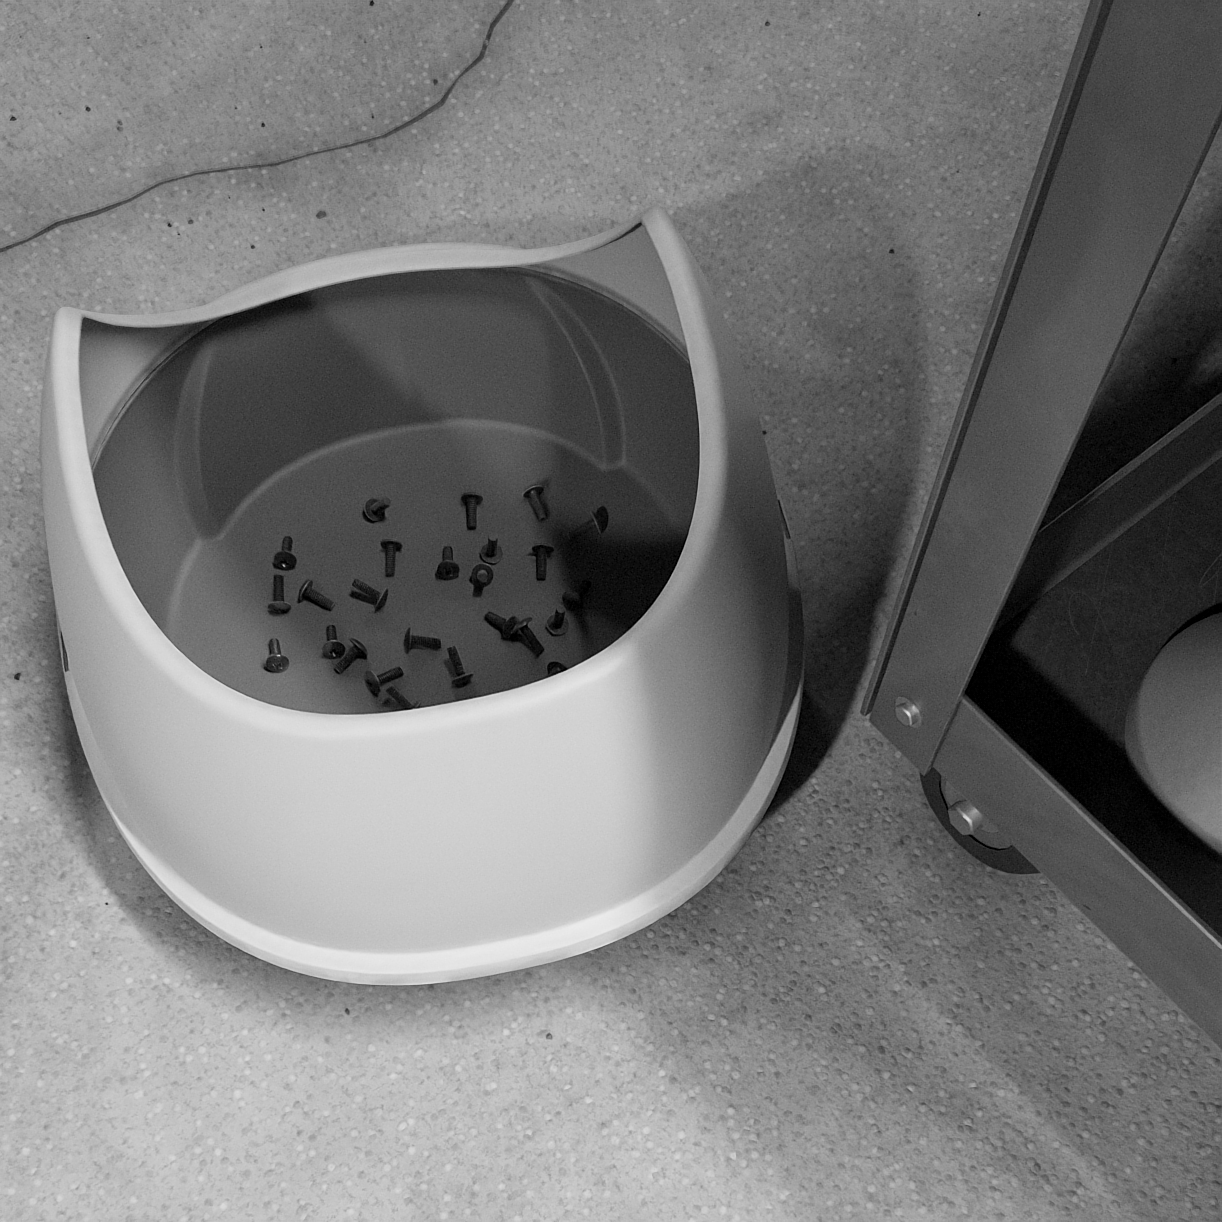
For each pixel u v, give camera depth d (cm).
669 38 102.0
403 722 56.6
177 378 82.4
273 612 86.5
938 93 99.8
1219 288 93.8
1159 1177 74.7
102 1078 77.3
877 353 92.5
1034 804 62.7
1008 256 43.4
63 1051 77.9
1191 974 61.2
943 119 99.0
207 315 79.6
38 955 79.7
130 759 63.5
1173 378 91.5
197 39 102.7
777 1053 77.2
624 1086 76.7
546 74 101.0
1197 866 65.6
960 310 93.6
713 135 98.9
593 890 66.2
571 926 68.4
